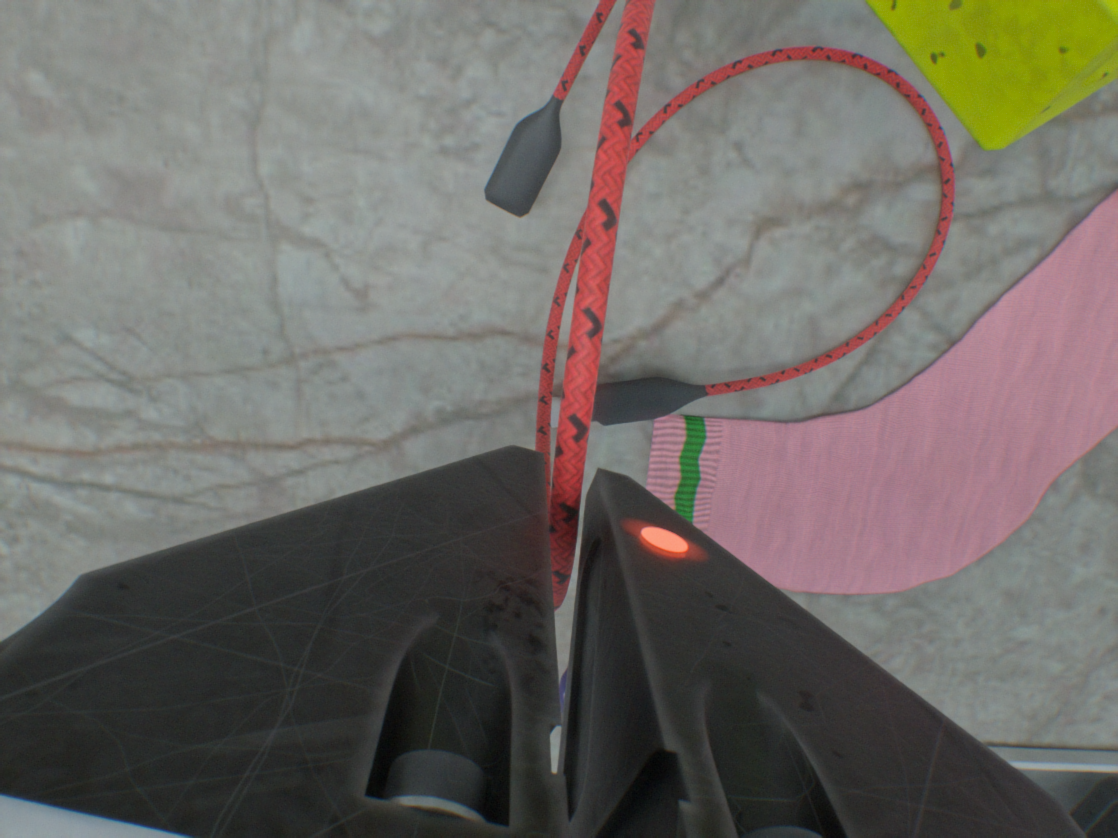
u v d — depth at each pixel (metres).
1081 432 0.258
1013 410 0.255
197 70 0.221
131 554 0.274
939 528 0.270
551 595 0.066
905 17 0.073
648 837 0.052
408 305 0.245
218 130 0.227
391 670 0.050
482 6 0.216
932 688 0.296
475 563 0.067
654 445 0.259
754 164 0.231
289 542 0.061
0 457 0.261
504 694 0.053
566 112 0.226
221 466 0.263
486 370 0.252
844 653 0.071
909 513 0.268
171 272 0.241
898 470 0.262
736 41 0.219
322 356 0.250
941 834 0.051
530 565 0.070
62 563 0.276
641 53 0.089
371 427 0.258
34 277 0.241
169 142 0.228
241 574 0.056
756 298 0.244
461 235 0.237
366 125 0.226
